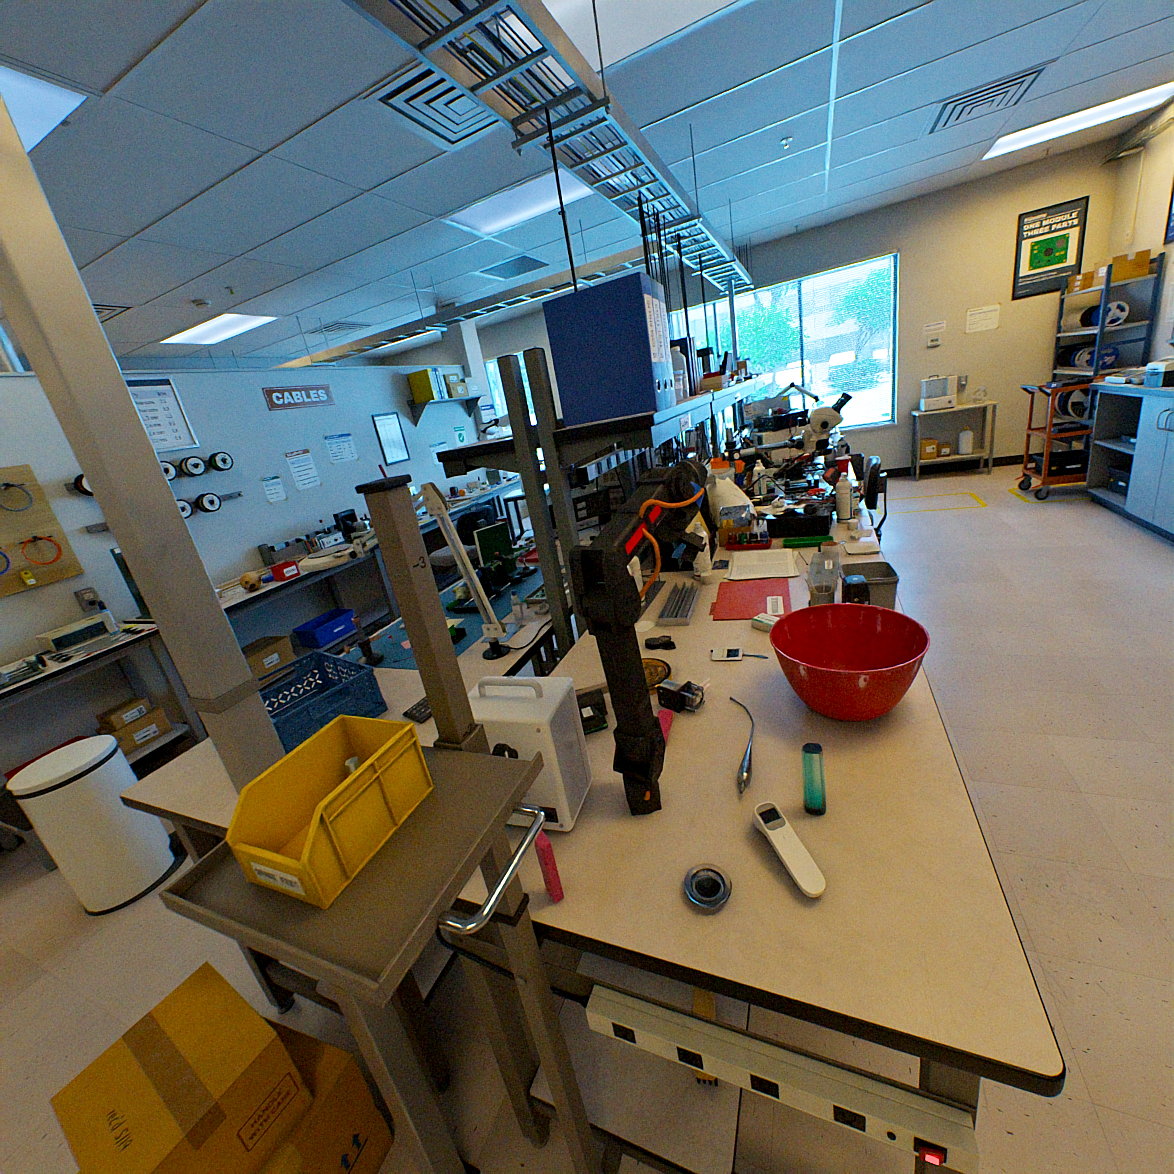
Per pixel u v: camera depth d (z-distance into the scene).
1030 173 4.748
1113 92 3.491
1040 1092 0.479
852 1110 0.602
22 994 1.702
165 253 3.068
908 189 4.791
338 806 0.417
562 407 1.418
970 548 3.679
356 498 4.425
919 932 0.605
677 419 1.581
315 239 3.292
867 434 6.005
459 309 4.251
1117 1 2.430
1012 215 4.892
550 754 0.792
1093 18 2.526
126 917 1.929
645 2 1.844
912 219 5.182
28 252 0.510
